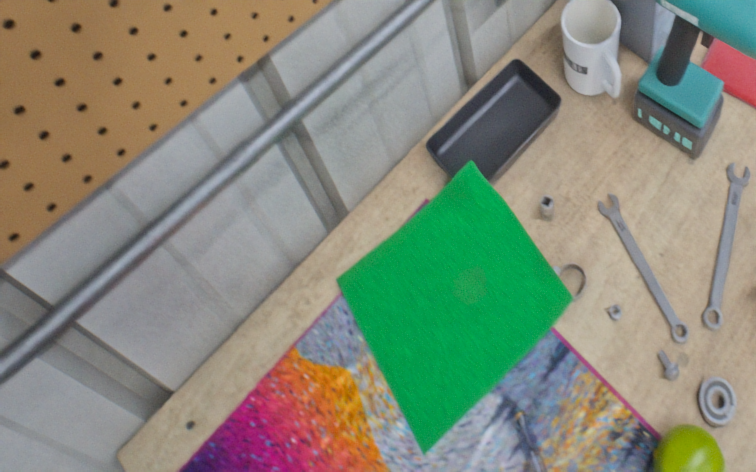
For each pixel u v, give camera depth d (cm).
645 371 71.7
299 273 76.1
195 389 68.7
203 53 52.1
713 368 72.2
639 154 87.0
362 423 67.4
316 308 73.9
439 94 86.6
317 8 59.9
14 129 42.9
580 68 87.9
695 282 77.6
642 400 70.0
